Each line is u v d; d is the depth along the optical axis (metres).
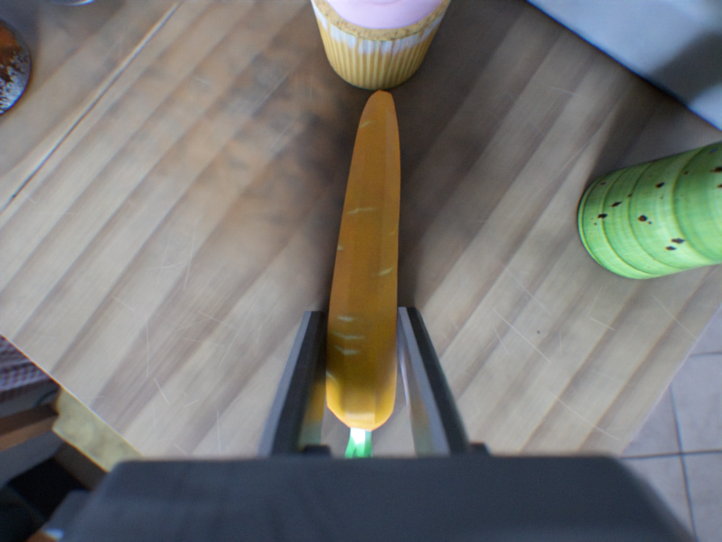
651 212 0.094
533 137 0.125
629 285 0.119
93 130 0.127
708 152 0.084
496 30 0.129
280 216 0.123
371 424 0.090
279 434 0.059
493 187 0.123
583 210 0.118
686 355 0.117
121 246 0.123
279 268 0.122
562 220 0.122
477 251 0.121
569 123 0.125
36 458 0.808
